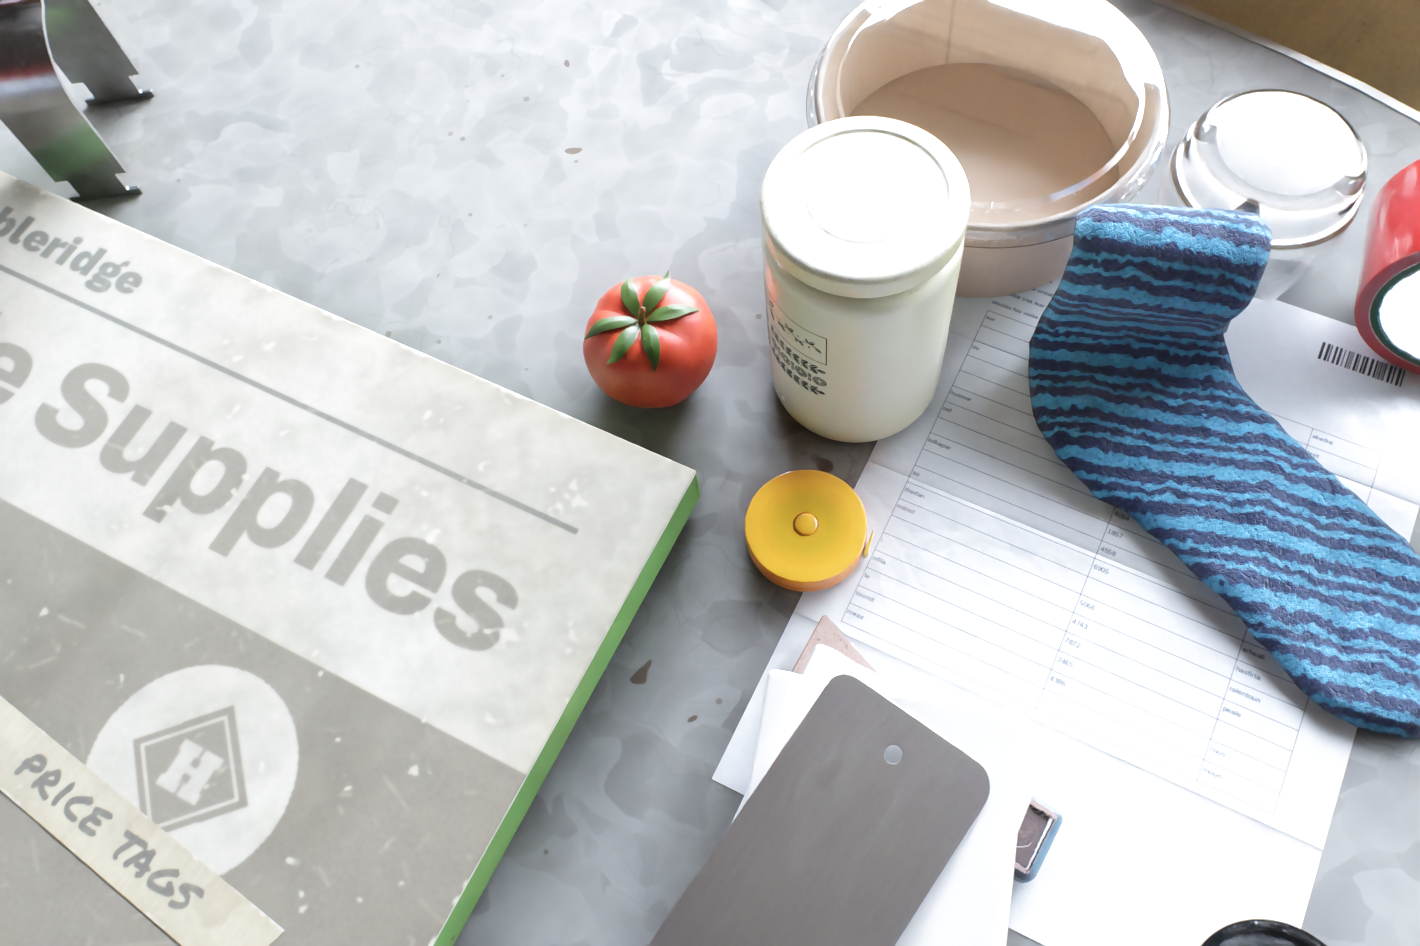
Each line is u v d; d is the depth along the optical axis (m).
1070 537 0.485
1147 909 0.422
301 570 0.471
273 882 0.419
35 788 0.440
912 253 0.405
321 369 0.512
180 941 0.412
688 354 0.493
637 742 0.462
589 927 0.433
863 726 0.406
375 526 0.477
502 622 0.455
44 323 0.533
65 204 0.563
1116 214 0.462
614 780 0.456
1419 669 0.444
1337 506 0.474
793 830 0.398
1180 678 0.457
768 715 0.412
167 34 0.650
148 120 0.623
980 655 0.467
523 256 0.567
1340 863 0.425
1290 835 0.430
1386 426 0.497
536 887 0.441
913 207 0.414
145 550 0.480
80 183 0.590
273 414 0.503
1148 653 0.462
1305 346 0.516
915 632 0.473
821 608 0.480
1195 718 0.450
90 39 0.593
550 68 0.619
